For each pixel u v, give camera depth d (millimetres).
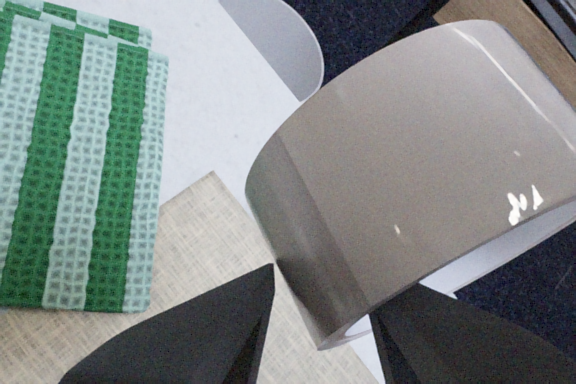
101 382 72
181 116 395
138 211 338
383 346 120
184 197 370
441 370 77
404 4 2026
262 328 128
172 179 372
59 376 290
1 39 334
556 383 68
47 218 309
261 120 434
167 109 391
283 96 457
